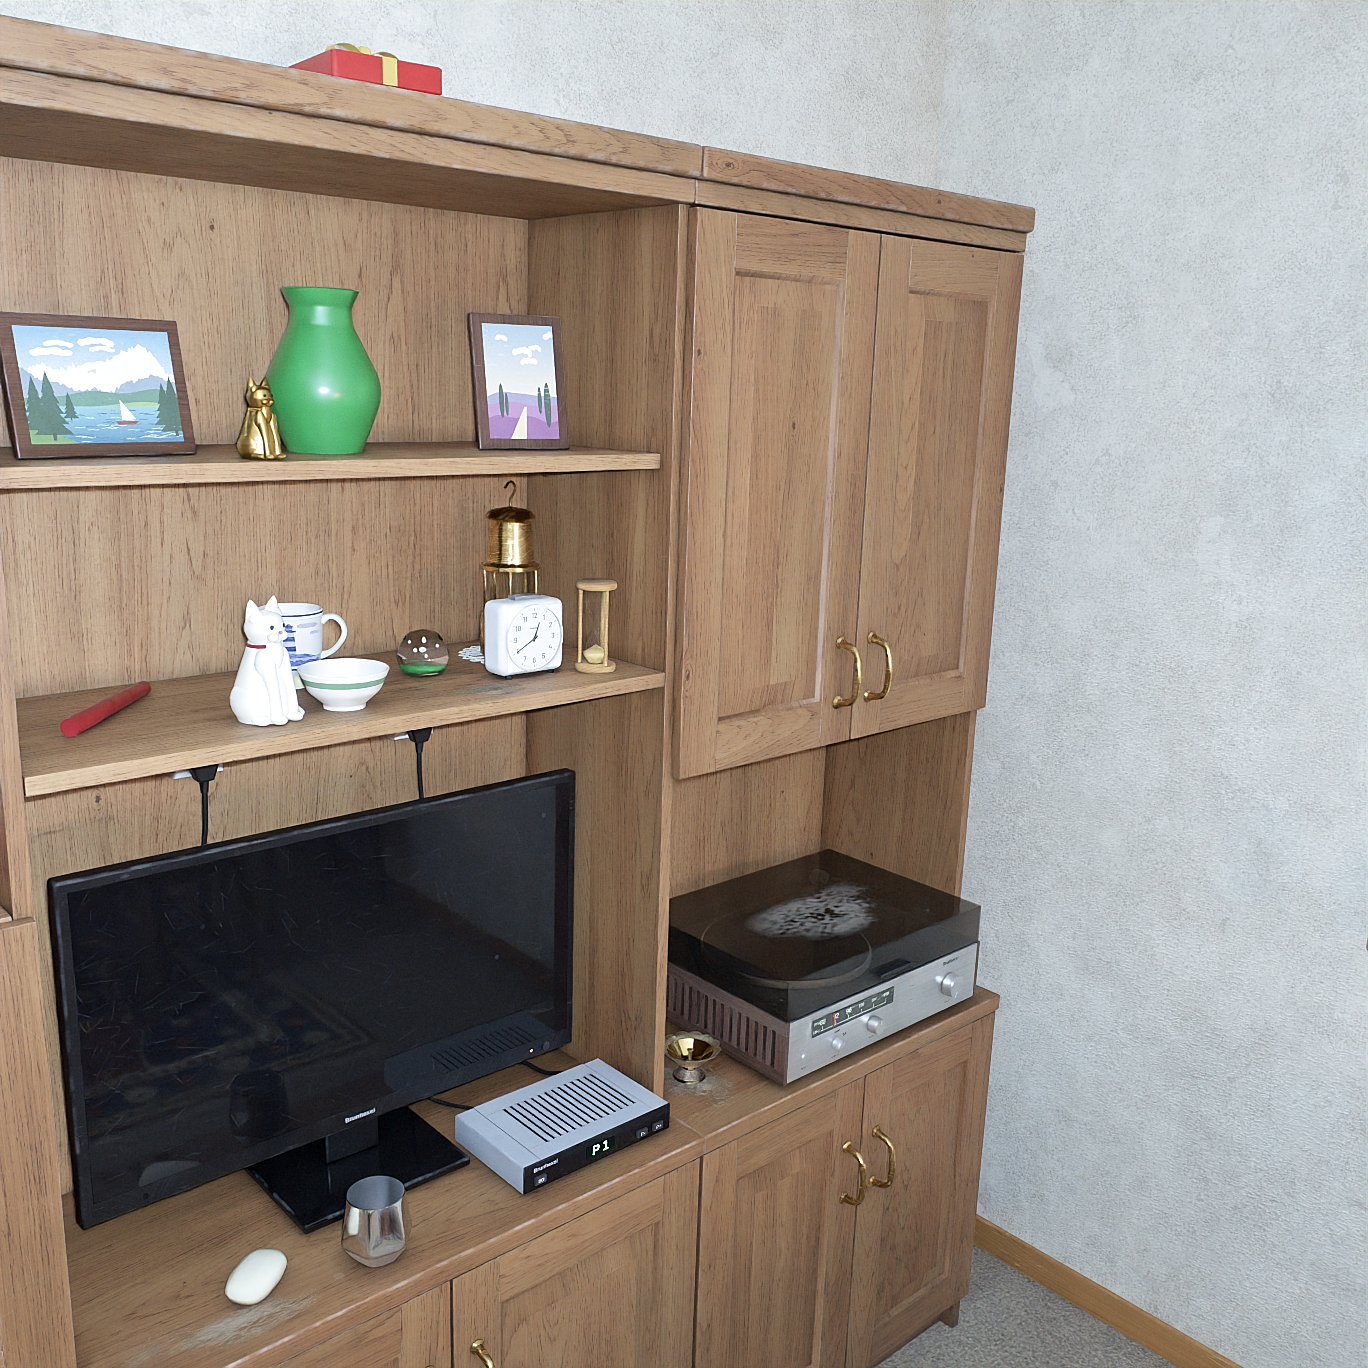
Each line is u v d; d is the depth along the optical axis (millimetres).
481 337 1731
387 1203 1674
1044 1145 2686
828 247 1870
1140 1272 2555
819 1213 2190
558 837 1940
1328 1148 2243
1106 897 2502
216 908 1598
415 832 1770
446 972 1850
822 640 2028
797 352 1870
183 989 1590
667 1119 1939
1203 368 2227
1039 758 2573
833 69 2333
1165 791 2382
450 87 1851
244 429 1445
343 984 1740
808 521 1953
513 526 1859
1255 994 2305
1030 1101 2697
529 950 1945
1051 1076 2650
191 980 1595
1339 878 2170
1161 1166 2490
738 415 1824
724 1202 2002
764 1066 2087
